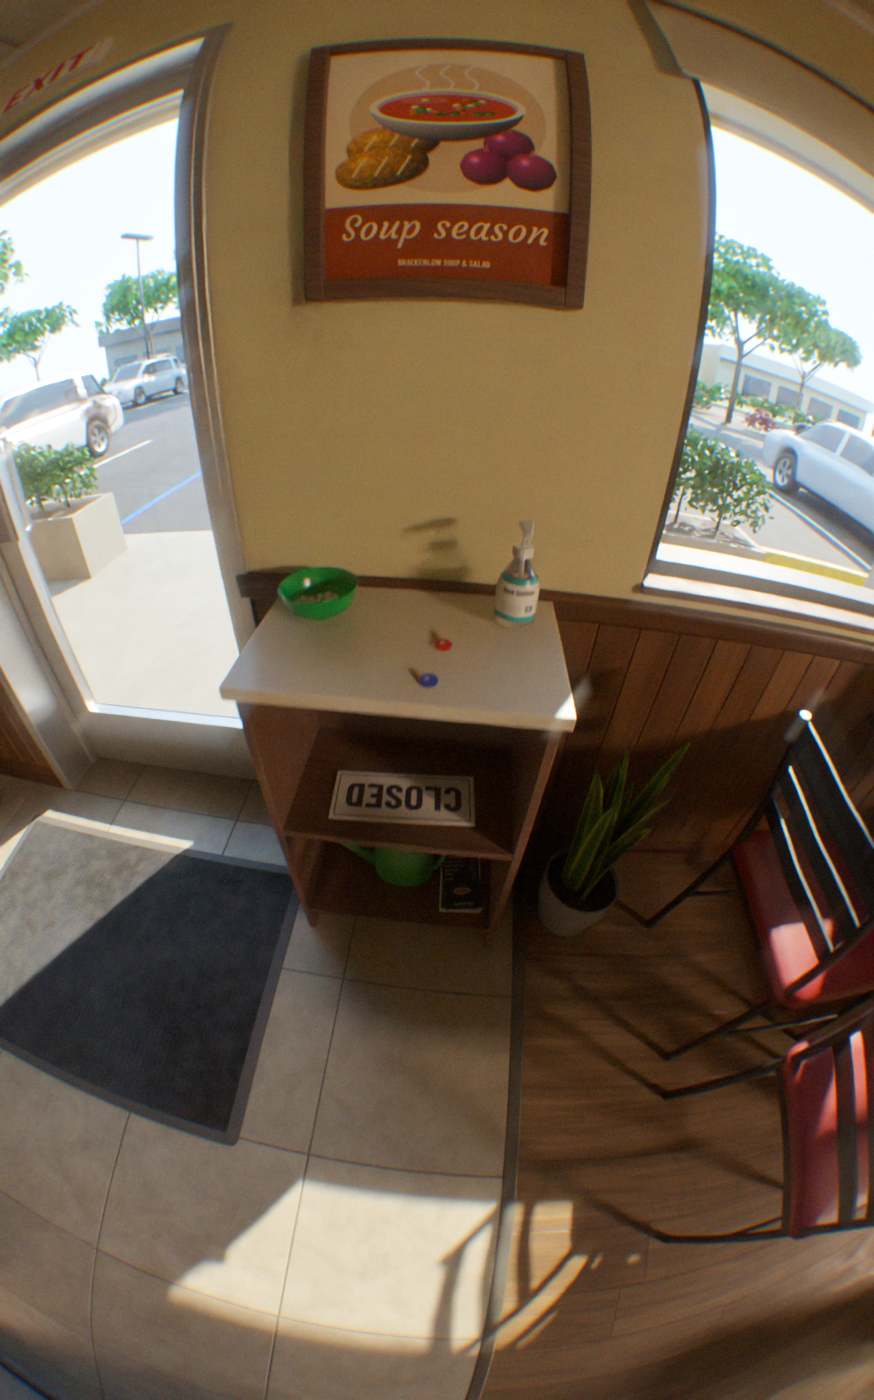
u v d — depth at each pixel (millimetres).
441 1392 311
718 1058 970
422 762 1120
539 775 773
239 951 1218
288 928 1283
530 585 775
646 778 1213
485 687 709
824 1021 872
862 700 948
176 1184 747
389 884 1275
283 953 1227
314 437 768
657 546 885
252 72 280
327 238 537
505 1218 734
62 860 1381
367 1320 527
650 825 1341
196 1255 612
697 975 1154
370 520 863
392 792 1048
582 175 414
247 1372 318
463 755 1137
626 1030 1062
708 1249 574
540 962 1219
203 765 1668
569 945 1253
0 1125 729
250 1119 898
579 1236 680
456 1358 426
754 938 831
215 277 582
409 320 625
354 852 1262
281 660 754
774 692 980
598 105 314
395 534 876
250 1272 602
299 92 336
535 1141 872
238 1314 496
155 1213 677
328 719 1178
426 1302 572
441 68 293
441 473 790
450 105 357
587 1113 912
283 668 738
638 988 1145
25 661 1328
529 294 561
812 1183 393
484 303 595
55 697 1489
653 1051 1012
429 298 598
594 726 1118
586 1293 553
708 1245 583
